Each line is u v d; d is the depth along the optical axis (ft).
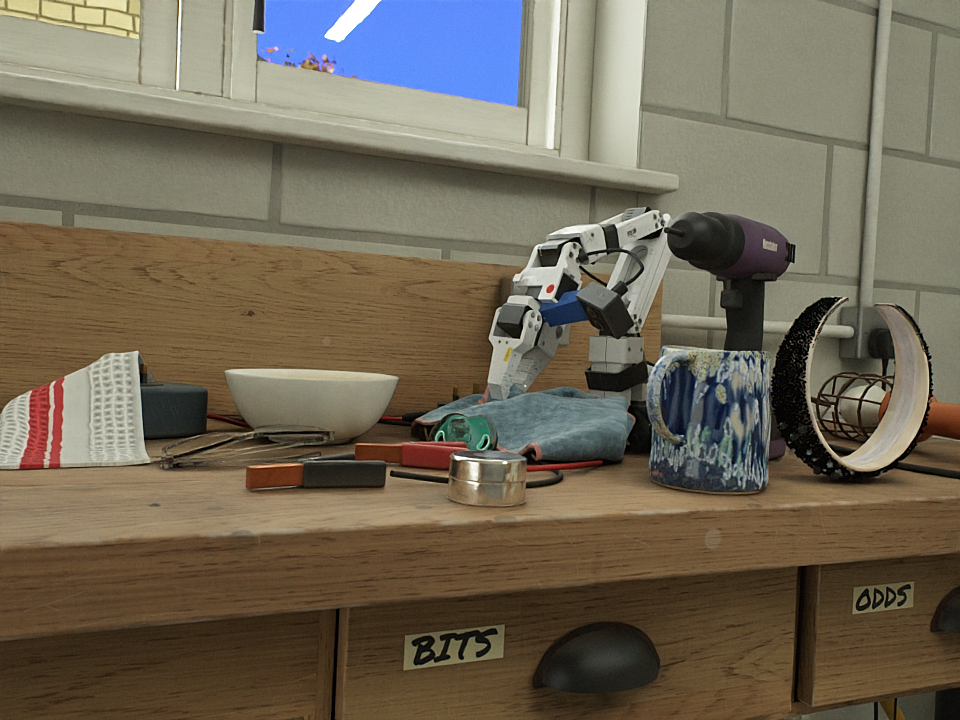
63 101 3.022
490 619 1.888
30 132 3.116
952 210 5.155
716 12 4.365
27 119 3.111
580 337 3.930
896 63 4.905
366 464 1.925
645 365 3.091
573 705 1.988
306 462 1.886
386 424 3.271
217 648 1.700
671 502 1.933
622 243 2.996
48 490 1.744
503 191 3.911
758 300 2.736
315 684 1.787
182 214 3.346
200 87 3.781
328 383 2.447
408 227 3.728
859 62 4.786
